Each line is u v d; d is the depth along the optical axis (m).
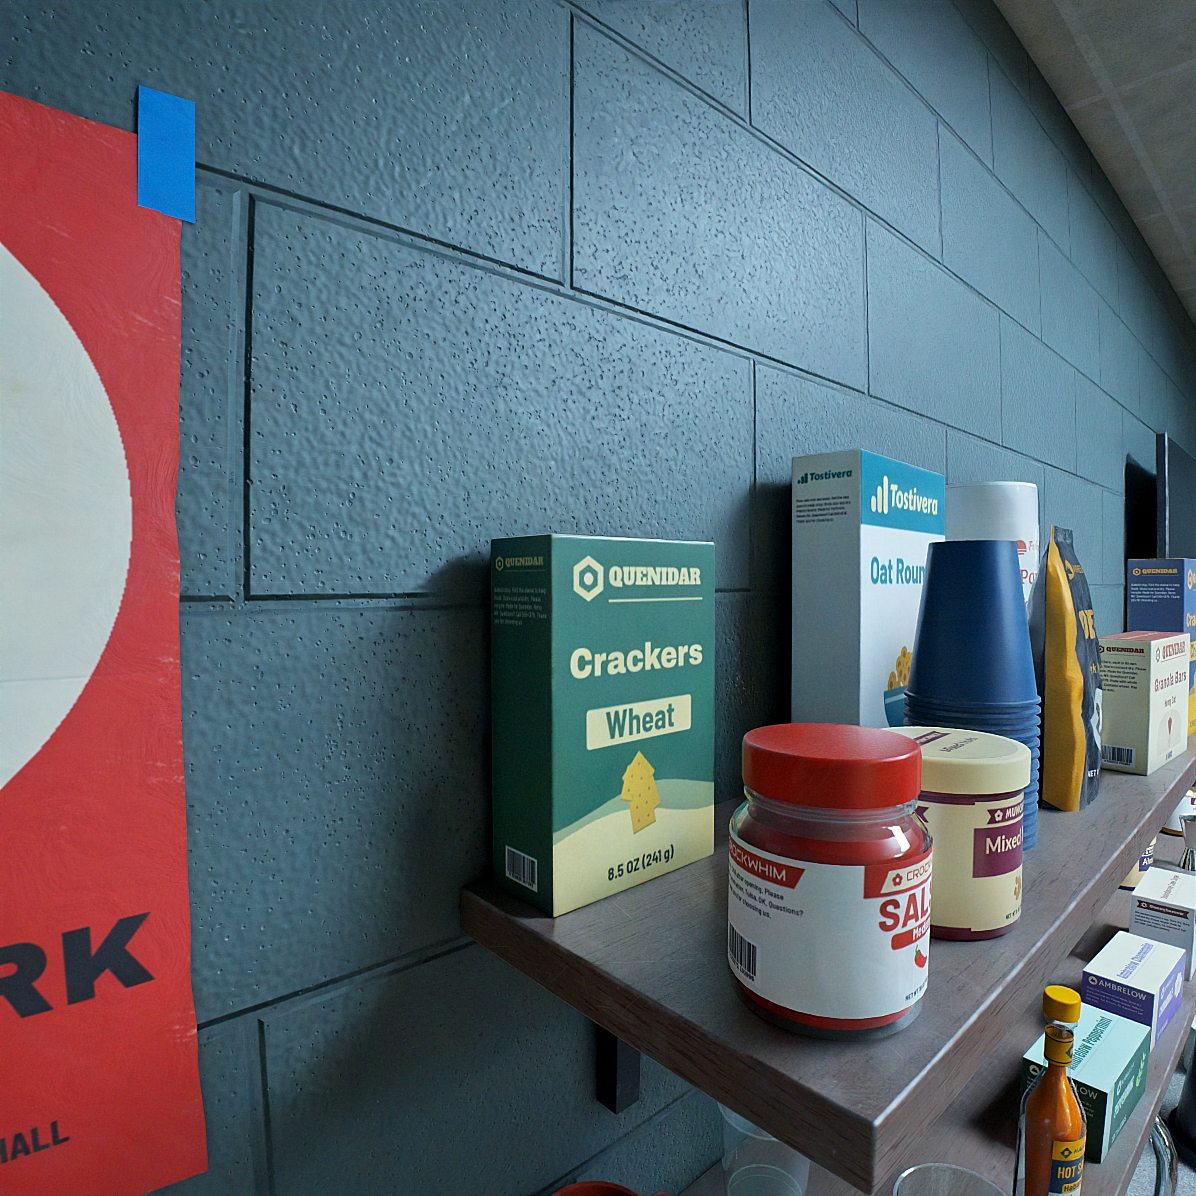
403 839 0.394
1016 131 1.086
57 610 0.283
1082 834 0.487
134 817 0.303
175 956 0.312
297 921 0.354
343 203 0.367
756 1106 0.259
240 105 0.330
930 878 0.283
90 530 0.291
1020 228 1.086
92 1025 0.289
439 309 0.406
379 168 0.380
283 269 0.347
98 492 0.293
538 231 0.453
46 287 0.278
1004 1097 0.650
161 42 0.306
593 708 0.395
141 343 0.302
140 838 0.304
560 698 0.379
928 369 0.844
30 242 0.274
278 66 0.342
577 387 0.476
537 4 0.449
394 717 0.390
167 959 0.310
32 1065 0.273
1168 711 0.667
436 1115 0.407
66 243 0.282
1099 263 1.435
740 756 0.599
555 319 0.463
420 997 0.401
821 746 0.292
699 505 0.560
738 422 0.593
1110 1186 0.534
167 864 0.311
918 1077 0.247
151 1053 0.304
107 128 0.292
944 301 0.878
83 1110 0.285
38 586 0.279
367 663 0.380
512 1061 0.444
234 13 0.326
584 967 0.333
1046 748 0.545
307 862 0.358
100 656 0.294
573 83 0.471
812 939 0.268
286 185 0.347
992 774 0.340
